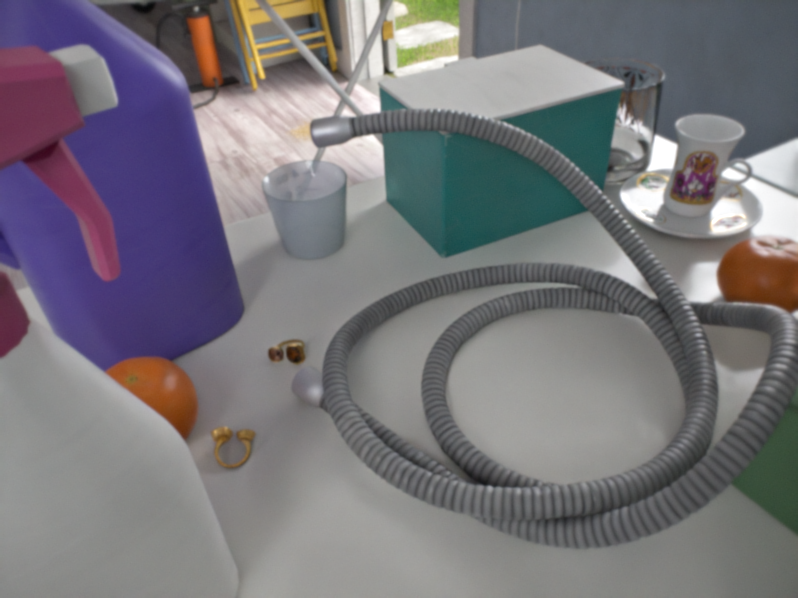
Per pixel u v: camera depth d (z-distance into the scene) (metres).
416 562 0.341
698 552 0.340
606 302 0.479
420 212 0.563
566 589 0.327
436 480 0.336
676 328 0.429
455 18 4.115
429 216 0.548
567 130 0.532
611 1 1.793
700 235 0.538
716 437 0.396
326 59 3.526
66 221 0.372
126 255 0.403
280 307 0.510
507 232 0.568
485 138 0.471
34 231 0.369
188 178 0.407
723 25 1.540
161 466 0.251
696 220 0.568
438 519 0.360
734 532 0.348
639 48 1.767
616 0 1.778
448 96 0.526
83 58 0.182
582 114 0.530
